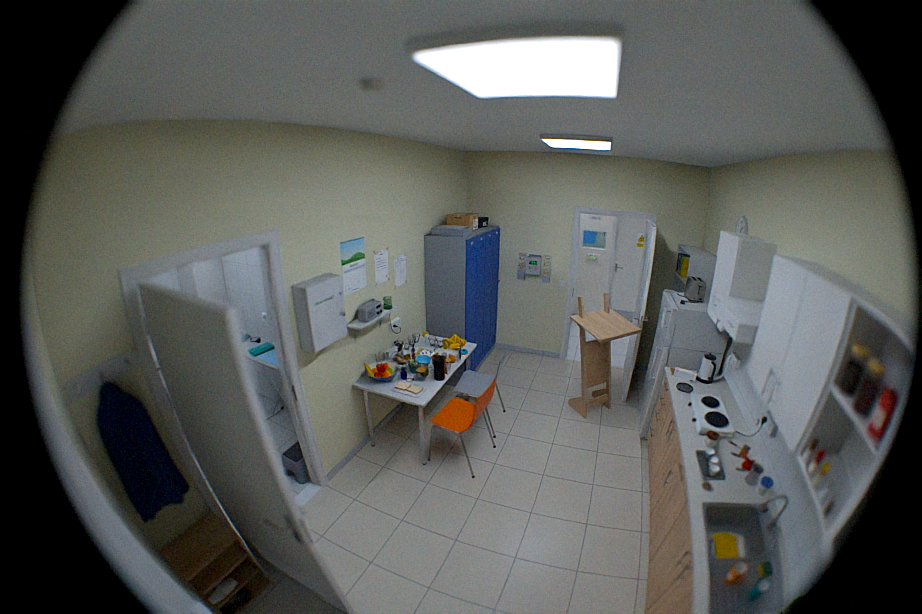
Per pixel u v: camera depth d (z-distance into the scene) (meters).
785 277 1.295
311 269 2.330
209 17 0.462
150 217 1.186
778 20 0.352
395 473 2.827
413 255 3.663
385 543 2.117
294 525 1.196
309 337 2.233
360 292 2.902
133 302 1.143
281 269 2.052
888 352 0.613
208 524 1.409
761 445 1.648
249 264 3.167
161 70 0.621
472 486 2.718
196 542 1.254
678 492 1.730
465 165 4.611
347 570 1.848
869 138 0.598
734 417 2.051
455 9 0.655
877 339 0.674
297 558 1.378
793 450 0.946
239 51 0.705
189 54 0.605
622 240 5.816
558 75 1.018
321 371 2.534
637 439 3.193
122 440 0.980
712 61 0.713
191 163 1.344
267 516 1.294
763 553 0.967
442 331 4.059
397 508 2.451
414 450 3.131
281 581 1.639
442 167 3.993
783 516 1.096
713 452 1.708
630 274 5.924
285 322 2.139
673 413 2.340
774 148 1.565
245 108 1.349
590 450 3.103
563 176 4.232
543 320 4.884
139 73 0.562
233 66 0.802
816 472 0.790
